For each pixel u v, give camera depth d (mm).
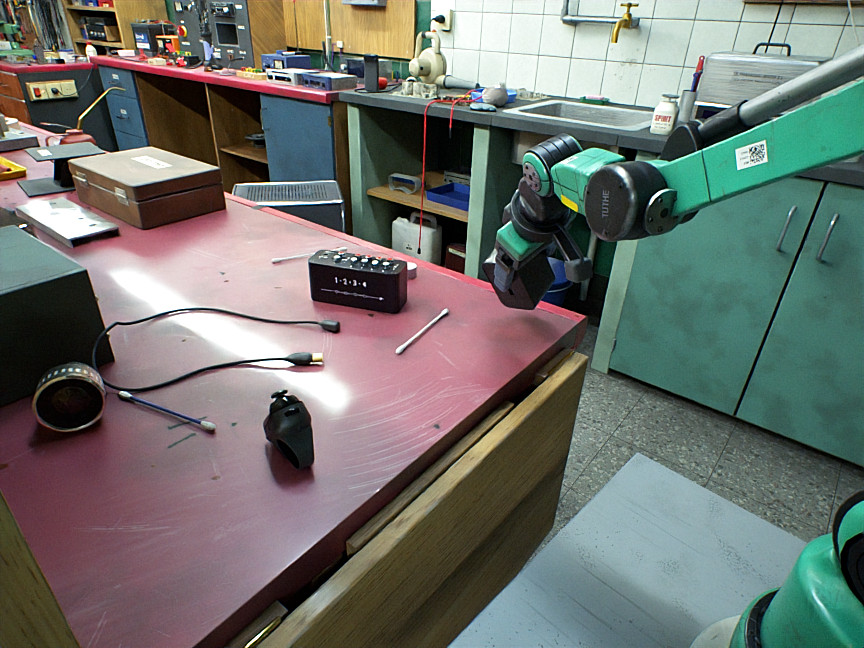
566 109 2226
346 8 2888
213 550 389
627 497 530
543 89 2413
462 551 544
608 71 2219
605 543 484
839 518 258
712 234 1652
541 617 424
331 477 452
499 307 715
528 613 426
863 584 236
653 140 1636
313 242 892
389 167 2637
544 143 449
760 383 1730
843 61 284
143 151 1075
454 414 526
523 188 494
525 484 632
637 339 1936
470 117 1991
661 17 2033
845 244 1457
